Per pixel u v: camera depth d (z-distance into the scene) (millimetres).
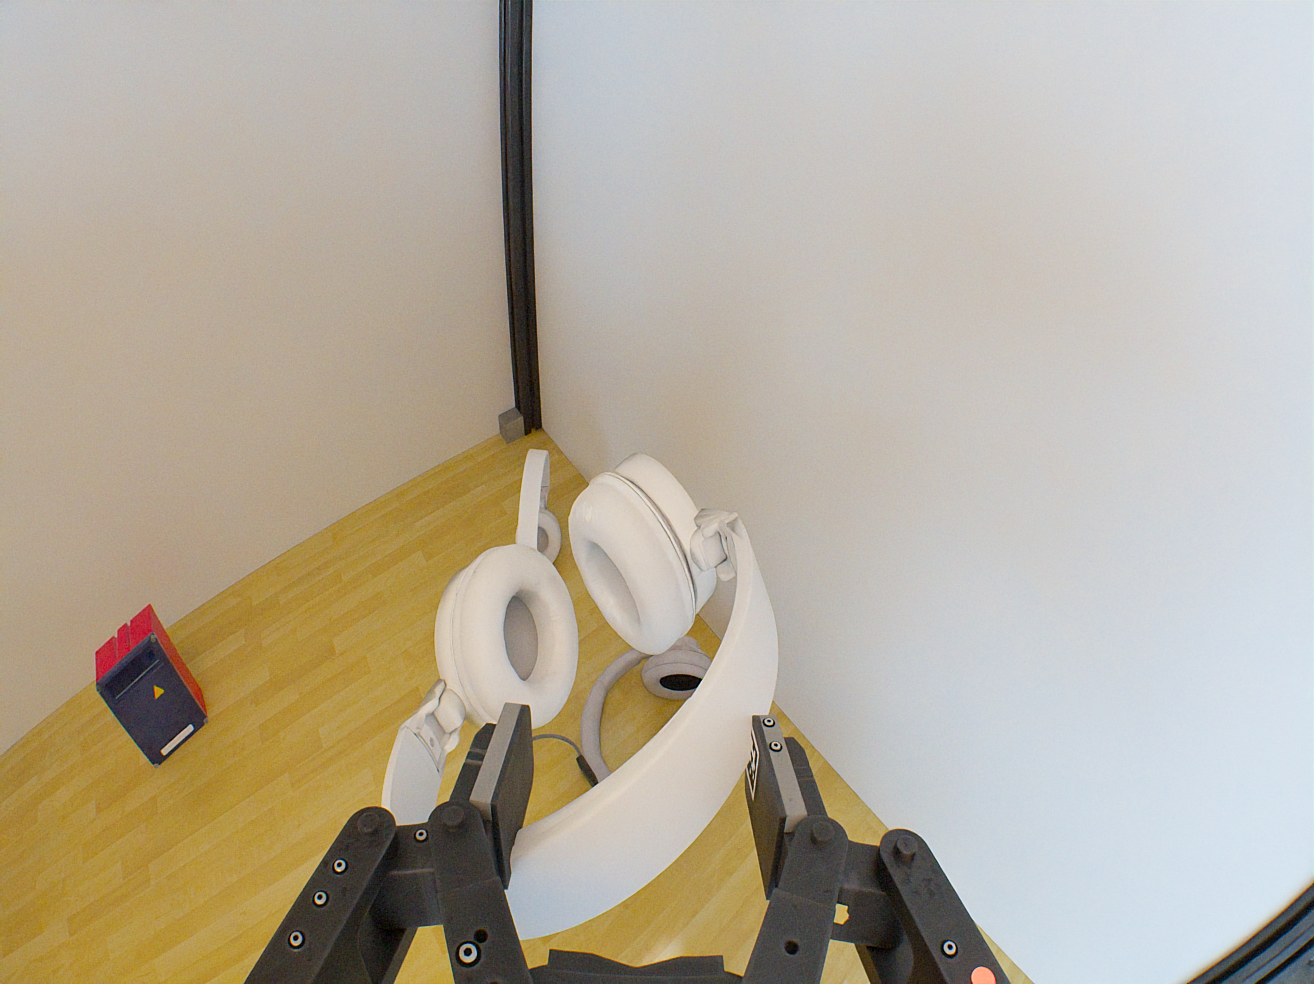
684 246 564
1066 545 329
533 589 247
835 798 606
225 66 398
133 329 427
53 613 400
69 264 315
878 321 412
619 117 575
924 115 321
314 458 730
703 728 127
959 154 311
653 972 74
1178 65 167
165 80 341
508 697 216
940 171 327
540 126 711
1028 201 283
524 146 736
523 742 131
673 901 516
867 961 93
